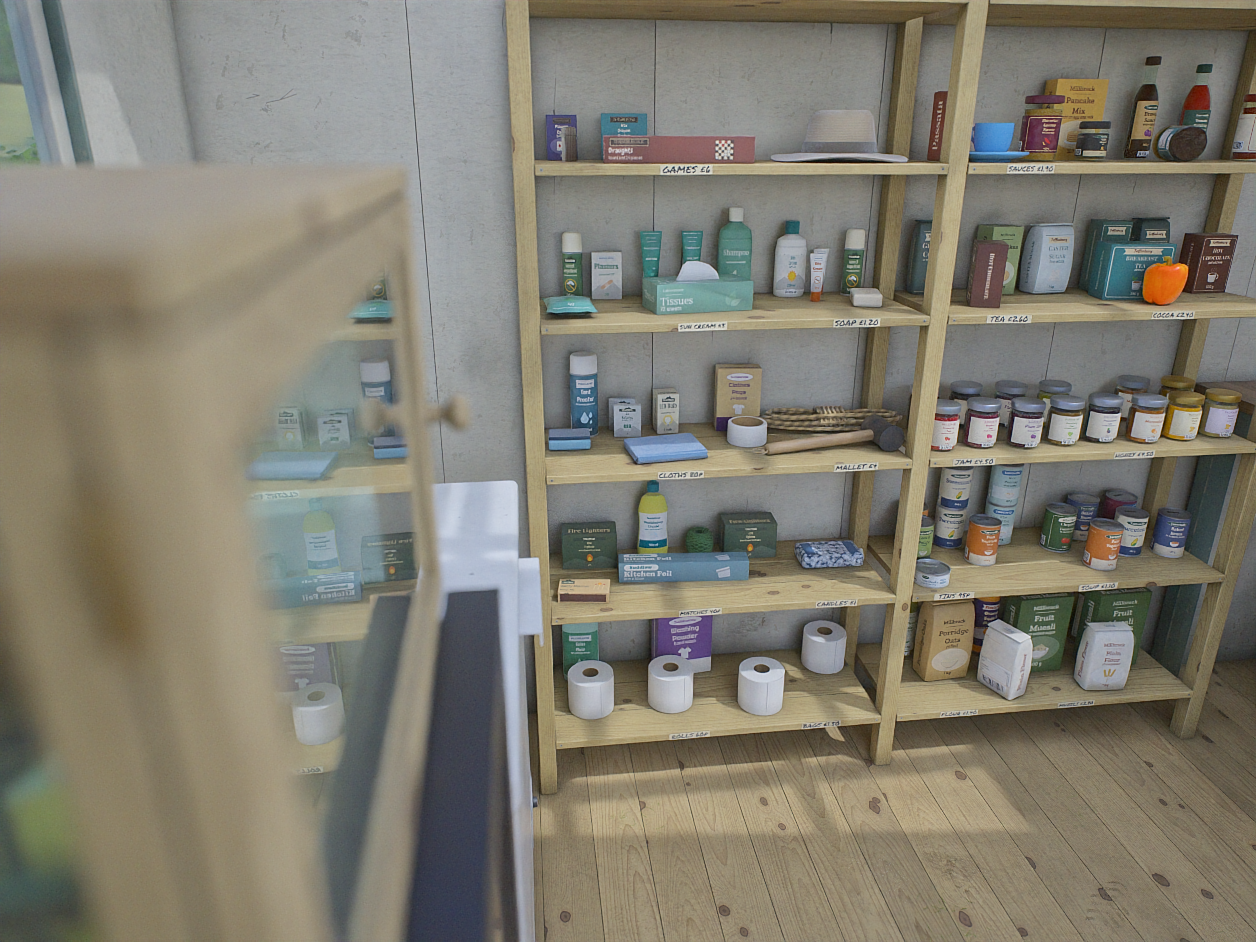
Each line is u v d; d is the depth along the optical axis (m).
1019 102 2.008
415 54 1.817
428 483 0.629
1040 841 1.991
